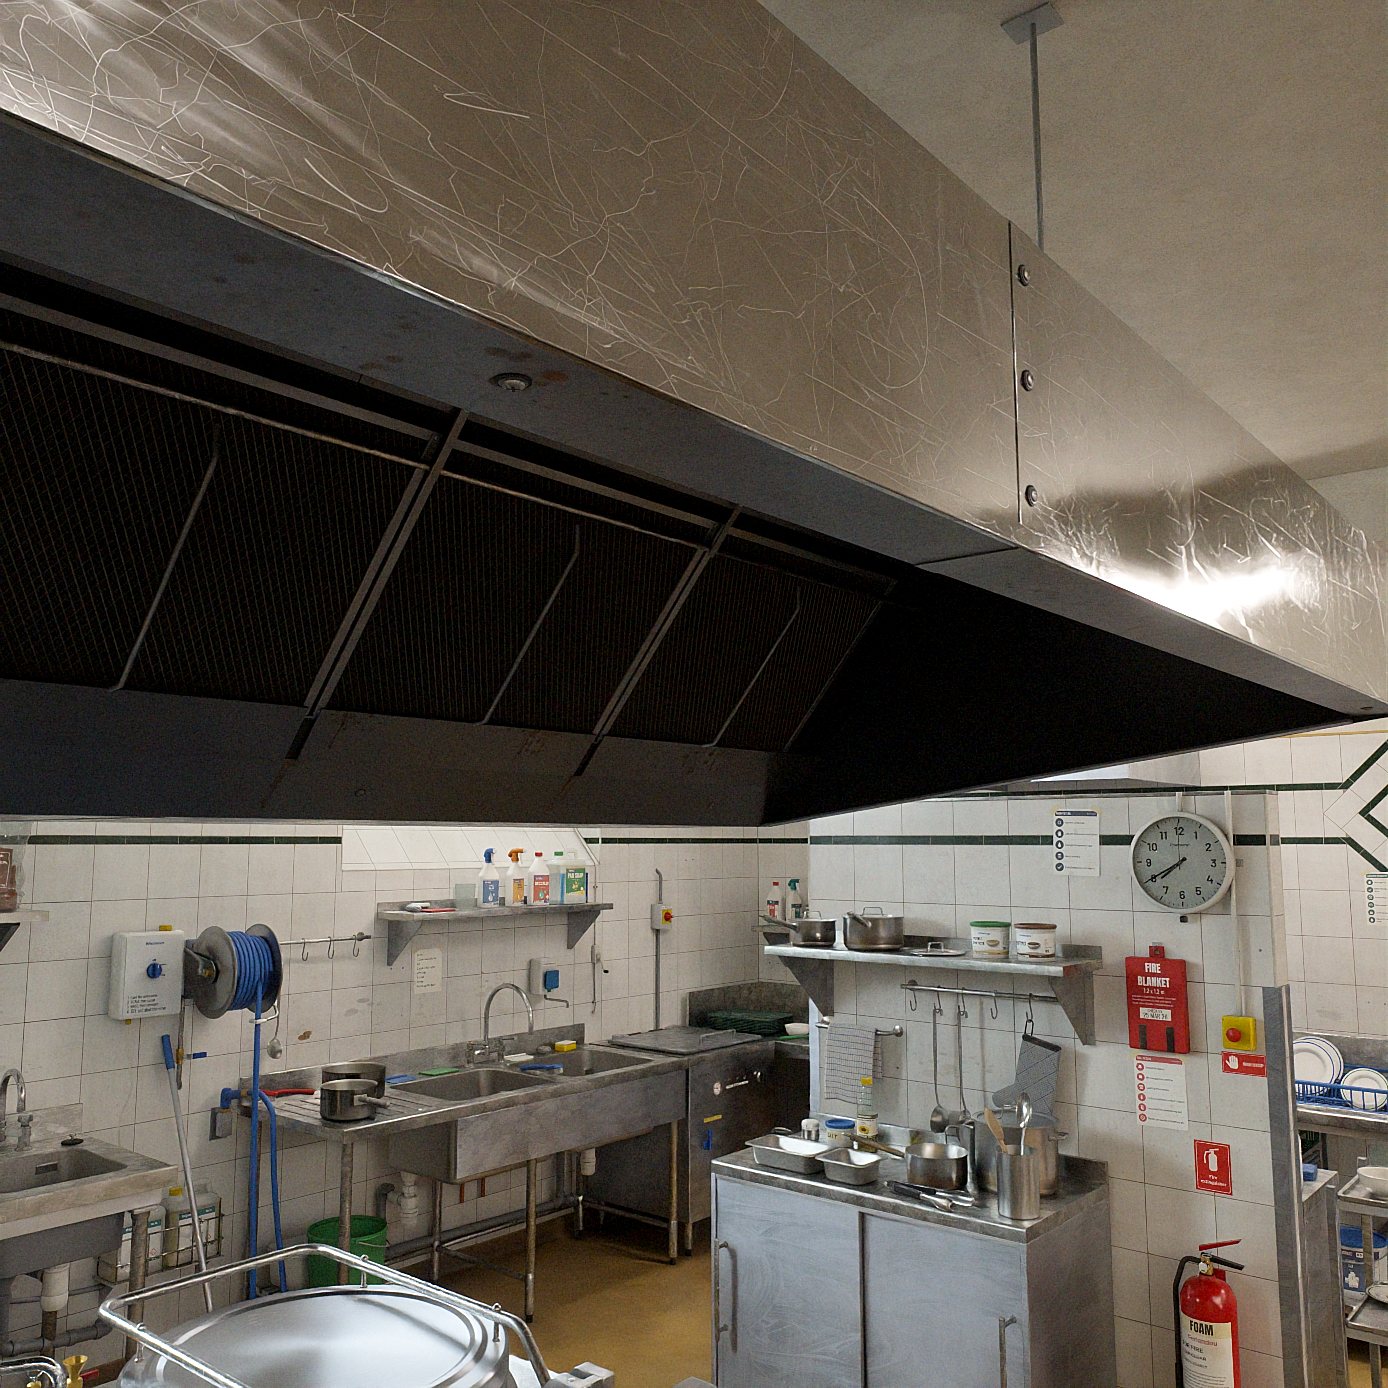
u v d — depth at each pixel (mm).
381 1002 5184
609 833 6333
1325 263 2689
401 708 1581
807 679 2139
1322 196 2410
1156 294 2842
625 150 483
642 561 1694
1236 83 2051
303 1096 4772
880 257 634
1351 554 1465
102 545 1200
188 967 4515
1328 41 1944
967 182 2360
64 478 1138
